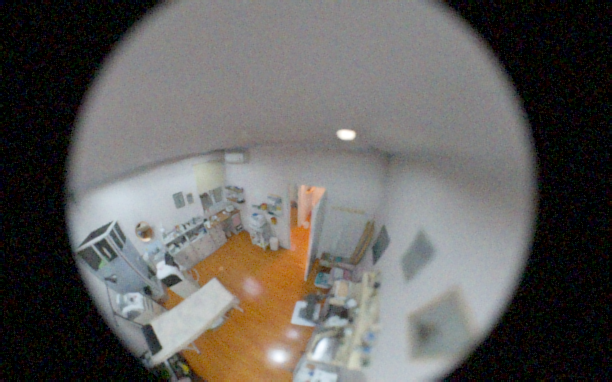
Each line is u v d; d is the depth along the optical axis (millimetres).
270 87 173
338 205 2105
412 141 376
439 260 211
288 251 2976
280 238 3025
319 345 332
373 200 1814
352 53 57
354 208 2000
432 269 232
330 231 2347
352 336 409
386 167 1560
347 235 2193
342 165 1860
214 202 2913
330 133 806
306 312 712
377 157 1579
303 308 1126
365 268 1457
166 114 97
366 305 589
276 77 136
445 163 294
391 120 256
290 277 2146
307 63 96
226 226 3343
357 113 296
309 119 461
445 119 71
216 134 600
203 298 691
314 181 2142
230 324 677
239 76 108
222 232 2728
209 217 2649
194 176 2078
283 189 2457
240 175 2870
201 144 903
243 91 168
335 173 1949
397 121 242
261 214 2995
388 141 623
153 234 823
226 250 2591
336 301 1020
